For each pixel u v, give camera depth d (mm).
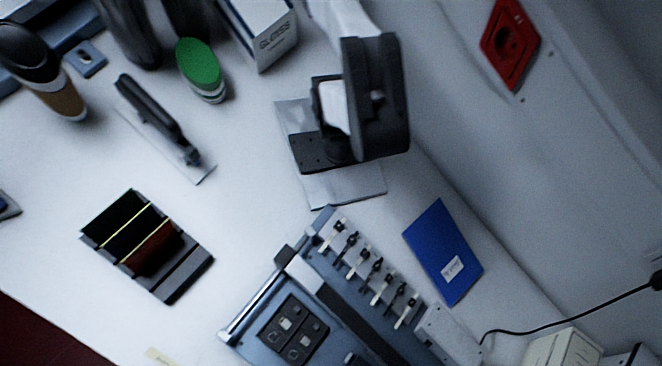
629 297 945
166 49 846
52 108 754
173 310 797
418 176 1012
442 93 871
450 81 838
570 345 898
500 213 1005
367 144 611
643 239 722
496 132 847
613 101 604
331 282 878
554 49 600
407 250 981
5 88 754
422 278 988
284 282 843
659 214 674
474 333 1027
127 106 809
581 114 635
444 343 878
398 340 920
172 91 840
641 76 625
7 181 749
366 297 903
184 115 842
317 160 908
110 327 765
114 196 789
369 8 857
